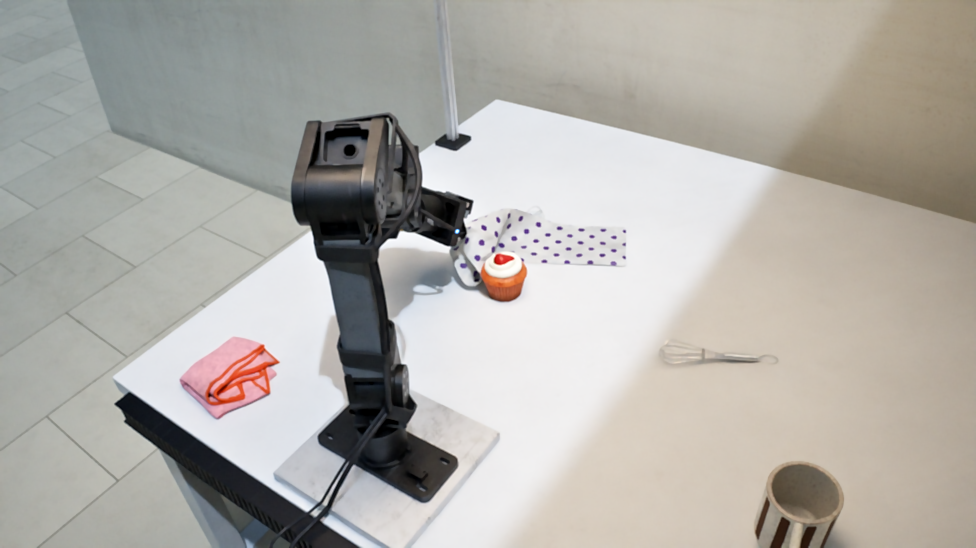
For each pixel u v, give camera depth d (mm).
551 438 990
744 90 1584
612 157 1571
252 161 2931
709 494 902
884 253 1257
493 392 1063
